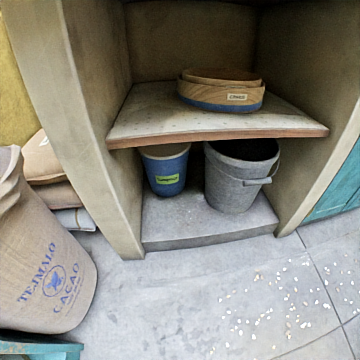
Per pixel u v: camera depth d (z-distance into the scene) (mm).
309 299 443
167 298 502
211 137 333
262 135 340
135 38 551
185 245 616
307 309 420
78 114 231
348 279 458
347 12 201
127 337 405
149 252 629
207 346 384
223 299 490
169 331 423
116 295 504
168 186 670
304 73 389
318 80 347
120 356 360
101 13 265
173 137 325
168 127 336
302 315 409
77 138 257
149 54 600
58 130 242
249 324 421
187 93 403
